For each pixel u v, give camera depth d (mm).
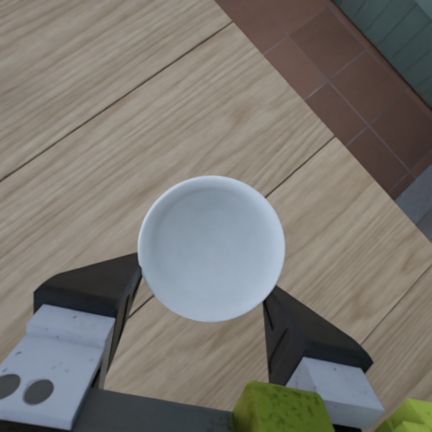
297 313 111
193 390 195
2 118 206
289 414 63
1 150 202
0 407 56
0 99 208
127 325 196
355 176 236
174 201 127
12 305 189
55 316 76
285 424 61
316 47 1255
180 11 238
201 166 220
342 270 222
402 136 1243
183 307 121
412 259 231
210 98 230
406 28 1136
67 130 211
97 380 77
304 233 223
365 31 1270
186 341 199
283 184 227
